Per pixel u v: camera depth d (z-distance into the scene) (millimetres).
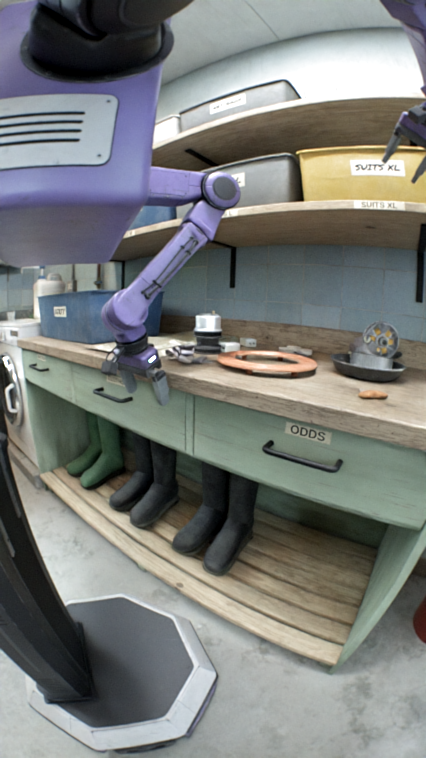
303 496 575
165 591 966
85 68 113
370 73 622
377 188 517
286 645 639
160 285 558
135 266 1556
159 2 65
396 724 318
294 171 646
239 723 444
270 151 834
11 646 261
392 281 858
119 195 164
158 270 558
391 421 414
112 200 165
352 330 981
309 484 541
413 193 472
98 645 519
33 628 287
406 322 859
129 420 834
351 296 957
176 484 1332
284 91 554
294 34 678
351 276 941
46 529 1210
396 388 595
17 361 1411
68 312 1104
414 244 715
